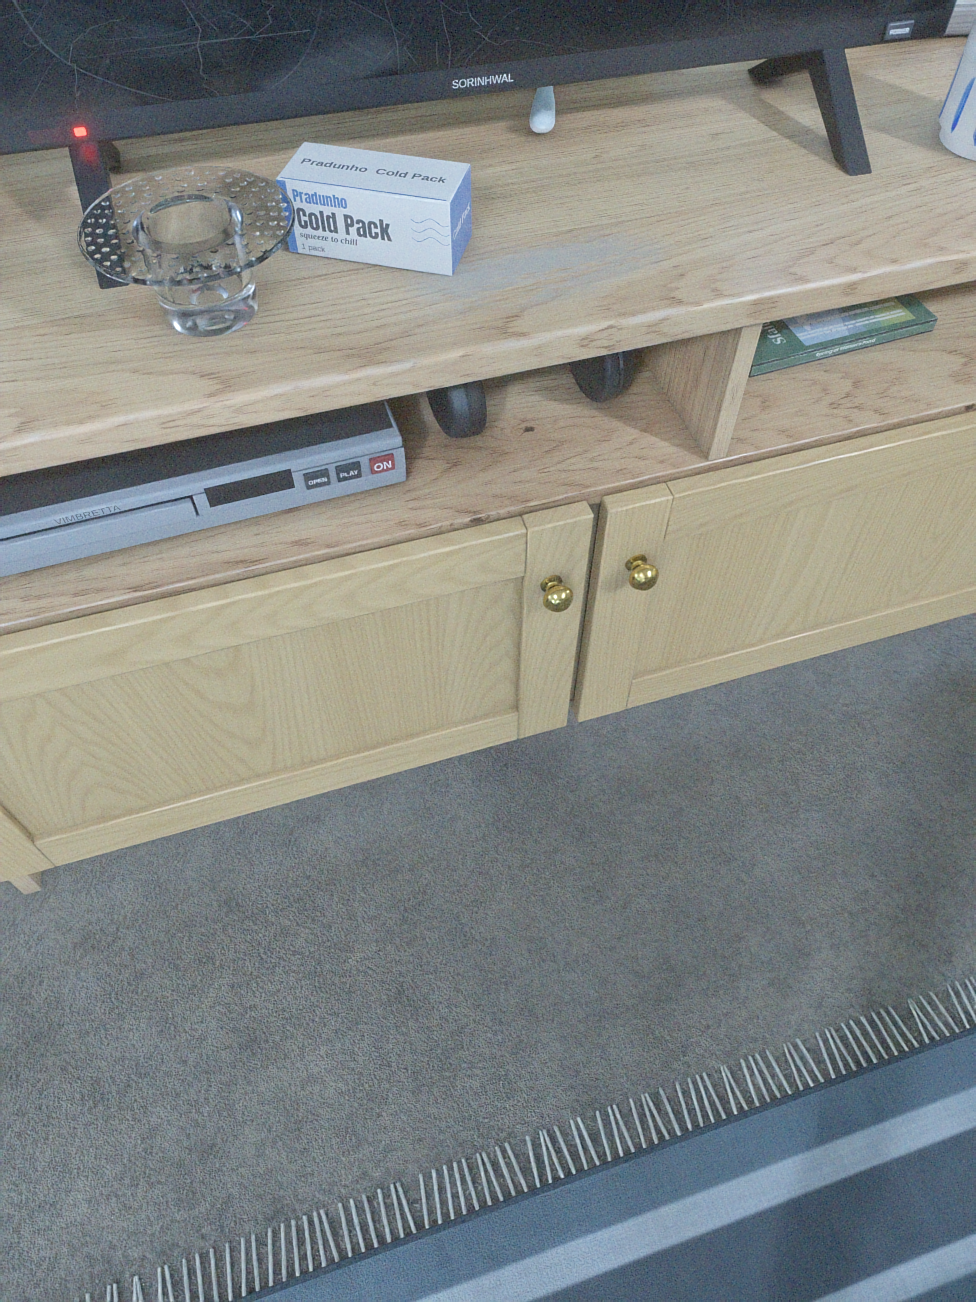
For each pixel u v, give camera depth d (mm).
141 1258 765
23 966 903
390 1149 812
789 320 825
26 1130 820
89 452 537
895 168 692
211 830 986
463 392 697
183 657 697
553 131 722
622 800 1009
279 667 755
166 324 578
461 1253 763
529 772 1028
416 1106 832
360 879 955
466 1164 803
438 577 715
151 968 902
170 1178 799
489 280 605
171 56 574
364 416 695
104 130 597
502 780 1022
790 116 738
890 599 989
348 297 595
